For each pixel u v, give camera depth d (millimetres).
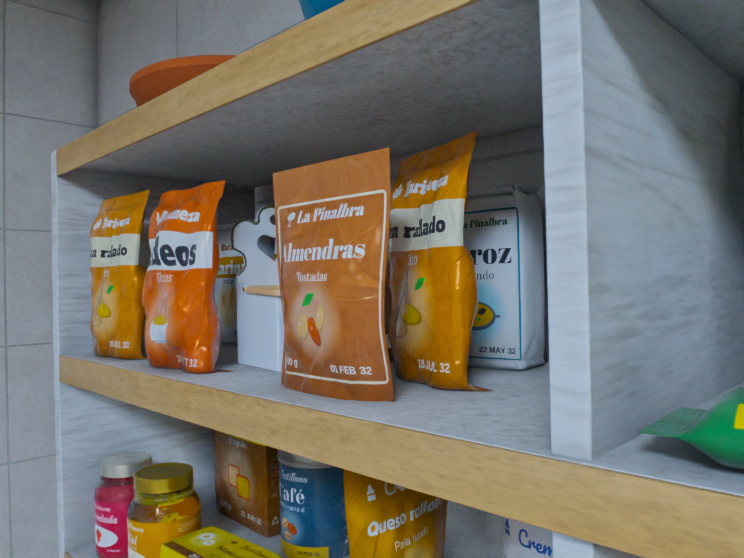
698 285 374
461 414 361
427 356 455
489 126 585
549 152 276
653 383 317
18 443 1279
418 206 479
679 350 347
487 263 539
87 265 749
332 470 684
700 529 222
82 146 662
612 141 286
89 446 745
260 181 871
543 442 295
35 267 1312
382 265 402
